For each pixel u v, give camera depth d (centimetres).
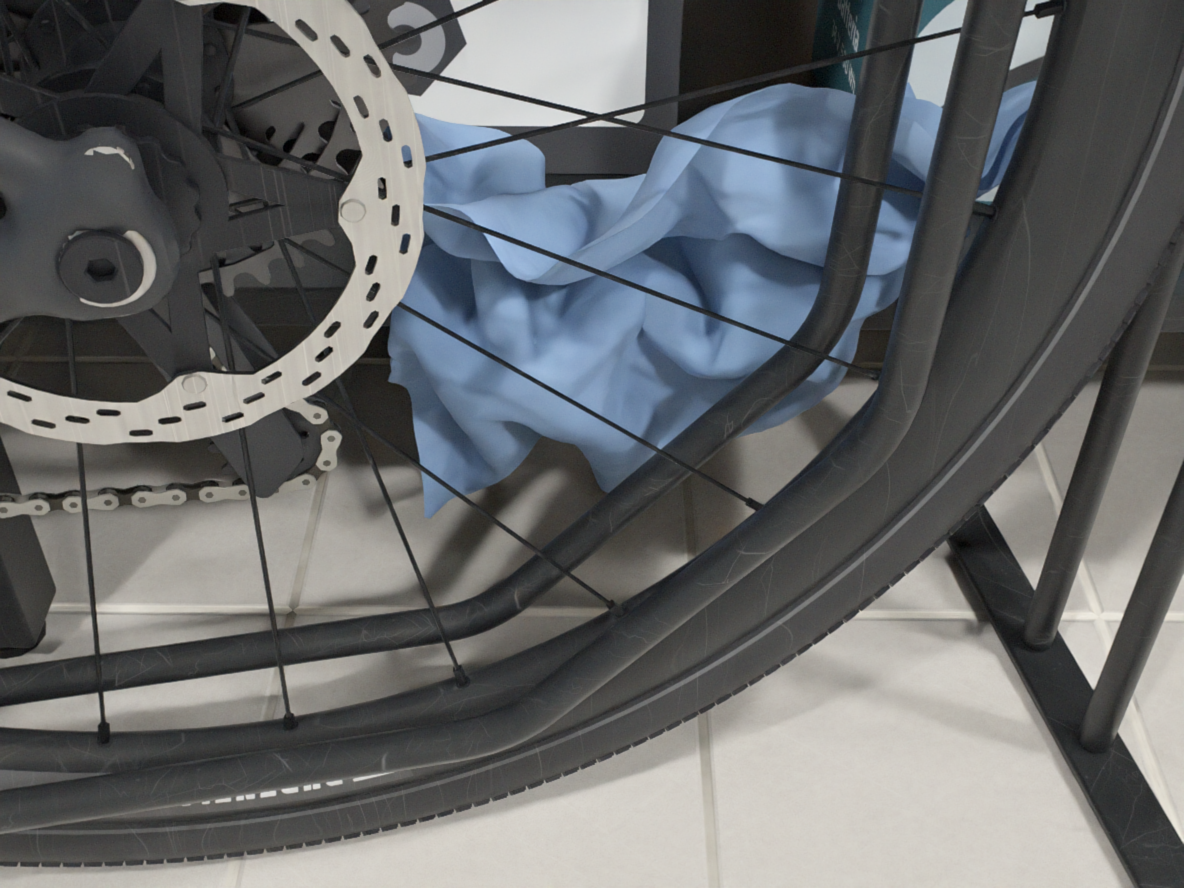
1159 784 63.7
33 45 39.2
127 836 57.2
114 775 52.9
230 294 46.4
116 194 31.6
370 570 73.6
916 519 53.7
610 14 60.3
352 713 57.6
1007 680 68.2
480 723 54.6
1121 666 59.7
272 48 41.2
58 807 52.0
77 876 59.9
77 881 59.7
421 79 62.3
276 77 42.2
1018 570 72.5
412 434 81.9
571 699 53.5
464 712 57.4
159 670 57.1
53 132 33.6
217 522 76.3
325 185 36.1
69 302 33.2
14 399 38.3
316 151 44.4
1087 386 85.6
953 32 41.9
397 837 61.4
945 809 62.7
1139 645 58.6
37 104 33.3
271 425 53.0
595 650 52.8
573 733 58.6
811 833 61.7
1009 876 60.1
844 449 48.5
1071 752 63.8
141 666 57.0
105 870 60.1
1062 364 49.7
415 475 79.2
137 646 69.6
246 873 60.0
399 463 80.0
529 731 54.2
